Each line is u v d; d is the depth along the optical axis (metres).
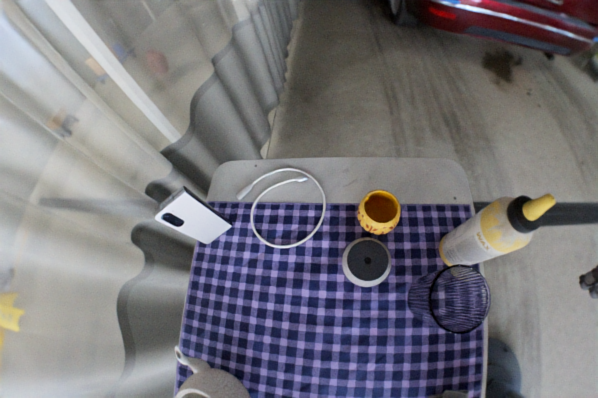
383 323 0.308
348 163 0.440
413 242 0.352
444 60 1.564
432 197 0.378
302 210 0.415
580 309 0.639
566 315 0.660
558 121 1.118
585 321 0.600
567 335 0.615
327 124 1.445
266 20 1.143
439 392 0.241
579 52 0.885
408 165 0.414
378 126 1.367
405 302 0.315
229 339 0.337
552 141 1.070
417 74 1.527
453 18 1.116
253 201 0.442
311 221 0.402
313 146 1.387
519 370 0.611
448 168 0.395
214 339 0.340
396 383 0.263
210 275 0.392
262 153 1.438
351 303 0.331
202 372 0.277
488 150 1.152
